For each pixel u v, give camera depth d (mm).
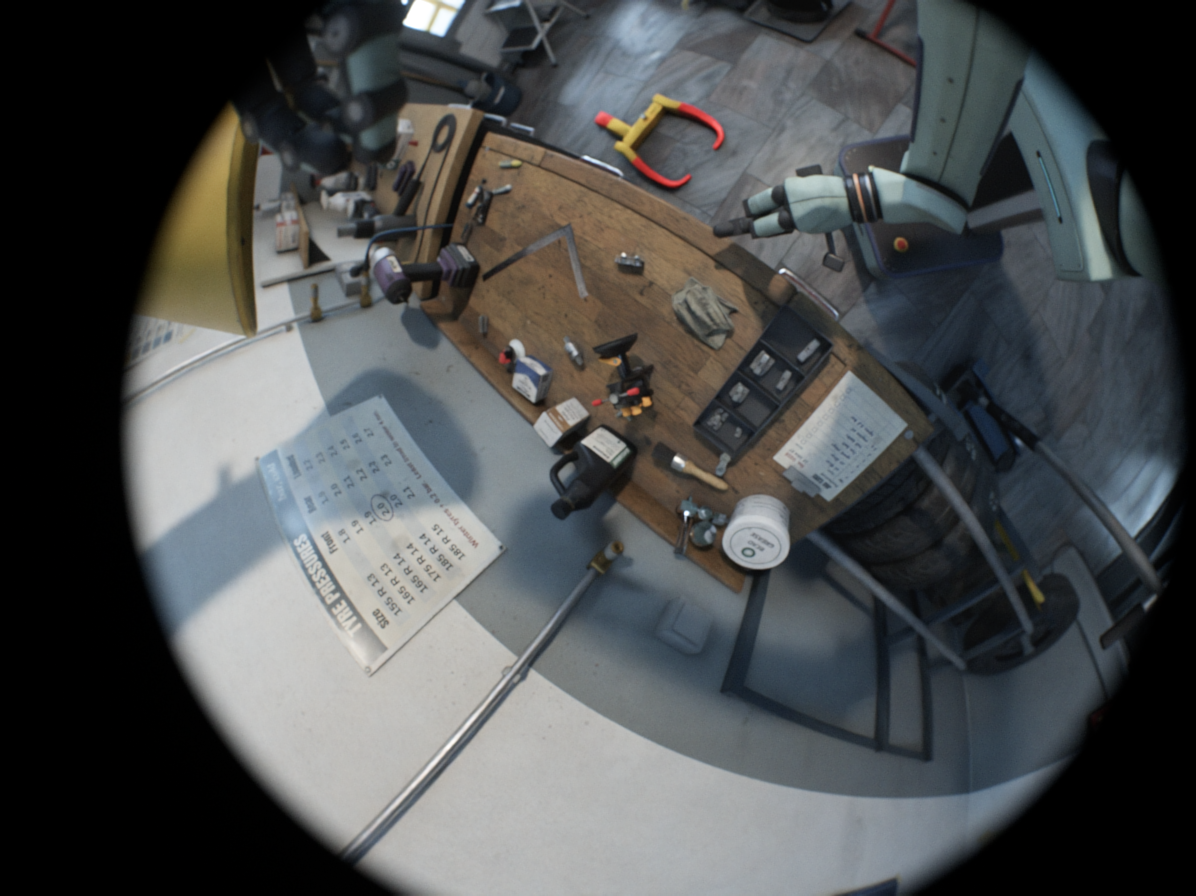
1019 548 431
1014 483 876
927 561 635
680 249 466
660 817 223
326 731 105
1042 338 616
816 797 285
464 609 359
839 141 752
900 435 425
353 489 354
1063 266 120
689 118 930
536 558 487
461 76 817
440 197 558
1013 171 221
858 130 690
